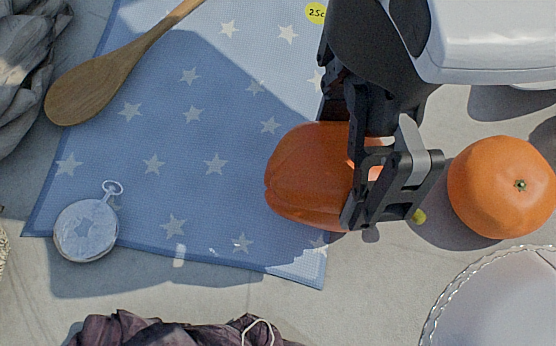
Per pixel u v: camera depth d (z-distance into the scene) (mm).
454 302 415
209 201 457
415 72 287
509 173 405
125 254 446
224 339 386
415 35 223
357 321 421
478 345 381
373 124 324
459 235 441
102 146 478
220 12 521
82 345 409
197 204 457
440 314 414
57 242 439
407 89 296
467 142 468
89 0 532
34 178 471
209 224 450
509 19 214
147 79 500
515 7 216
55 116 480
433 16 212
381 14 268
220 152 472
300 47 505
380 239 442
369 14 272
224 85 495
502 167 406
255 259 438
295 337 418
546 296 383
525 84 456
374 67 289
